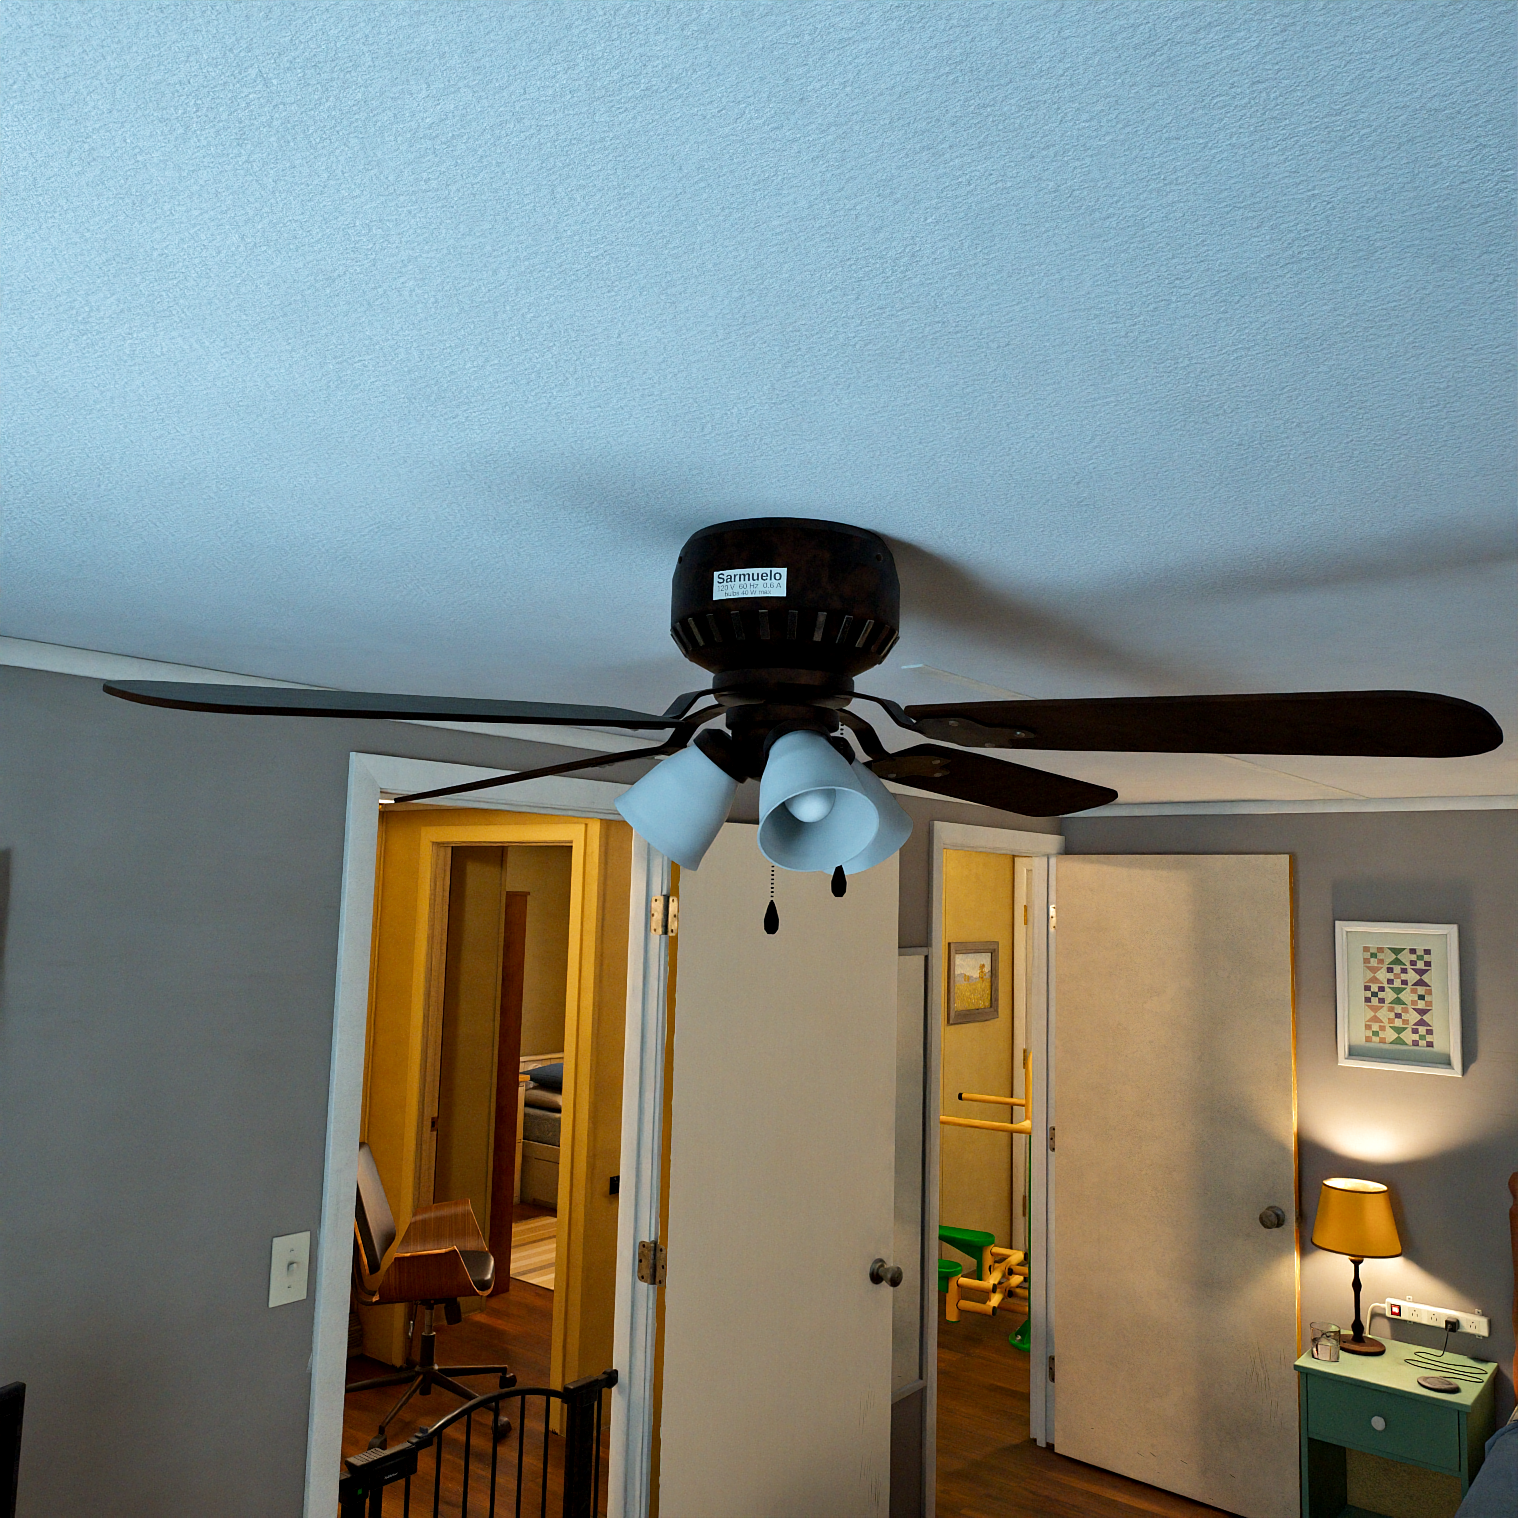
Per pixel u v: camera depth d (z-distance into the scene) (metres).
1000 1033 6.765
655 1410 2.793
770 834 1.151
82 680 1.950
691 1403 2.833
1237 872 4.082
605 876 4.543
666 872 2.937
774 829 1.162
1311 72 0.531
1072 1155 4.361
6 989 1.848
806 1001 3.155
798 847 1.166
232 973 2.117
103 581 1.503
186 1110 2.046
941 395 0.882
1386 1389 3.390
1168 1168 4.136
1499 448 0.955
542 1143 7.575
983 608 1.522
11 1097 1.846
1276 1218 3.846
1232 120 0.565
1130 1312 4.173
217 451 1.037
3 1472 1.657
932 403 0.897
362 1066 2.287
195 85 0.560
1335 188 0.616
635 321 0.780
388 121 0.582
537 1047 8.453
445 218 0.666
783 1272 3.048
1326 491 1.063
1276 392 0.862
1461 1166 3.705
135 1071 1.986
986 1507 3.918
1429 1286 3.725
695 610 1.190
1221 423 0.920
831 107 0.563
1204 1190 4.053
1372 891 3.927
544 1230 6.937
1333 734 0.913
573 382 0.876
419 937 5.082
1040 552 1.272
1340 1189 3.675
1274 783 3.567
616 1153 4.524
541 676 2.094
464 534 1.262
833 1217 3.175
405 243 0.693
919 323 0.773
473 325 0.792
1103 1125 4.298
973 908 6.599
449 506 1.170
